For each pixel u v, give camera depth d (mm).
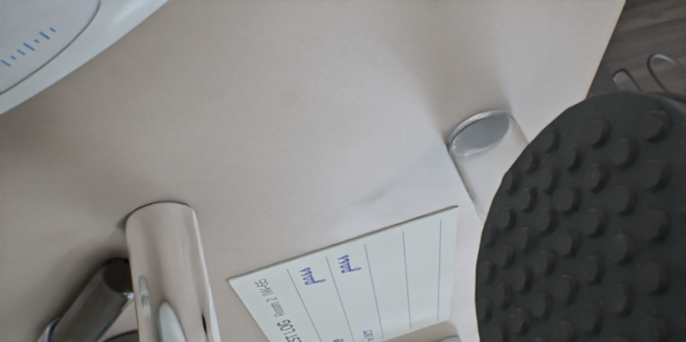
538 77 222
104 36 133
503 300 75
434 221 286
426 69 200
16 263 221
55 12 124
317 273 295
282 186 230
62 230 213
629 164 61
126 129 183
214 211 231
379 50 187
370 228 277
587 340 62
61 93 165
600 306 61
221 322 311
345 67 189
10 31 124
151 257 204
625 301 58
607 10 203
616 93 65
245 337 336
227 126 195
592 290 63
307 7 166
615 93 65
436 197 271
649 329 55
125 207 213
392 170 243
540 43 206
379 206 263
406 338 417
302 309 324
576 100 241
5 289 232
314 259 282
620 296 58
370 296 337
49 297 246
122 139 186
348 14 172
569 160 69
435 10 180
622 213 61
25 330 261
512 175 78
